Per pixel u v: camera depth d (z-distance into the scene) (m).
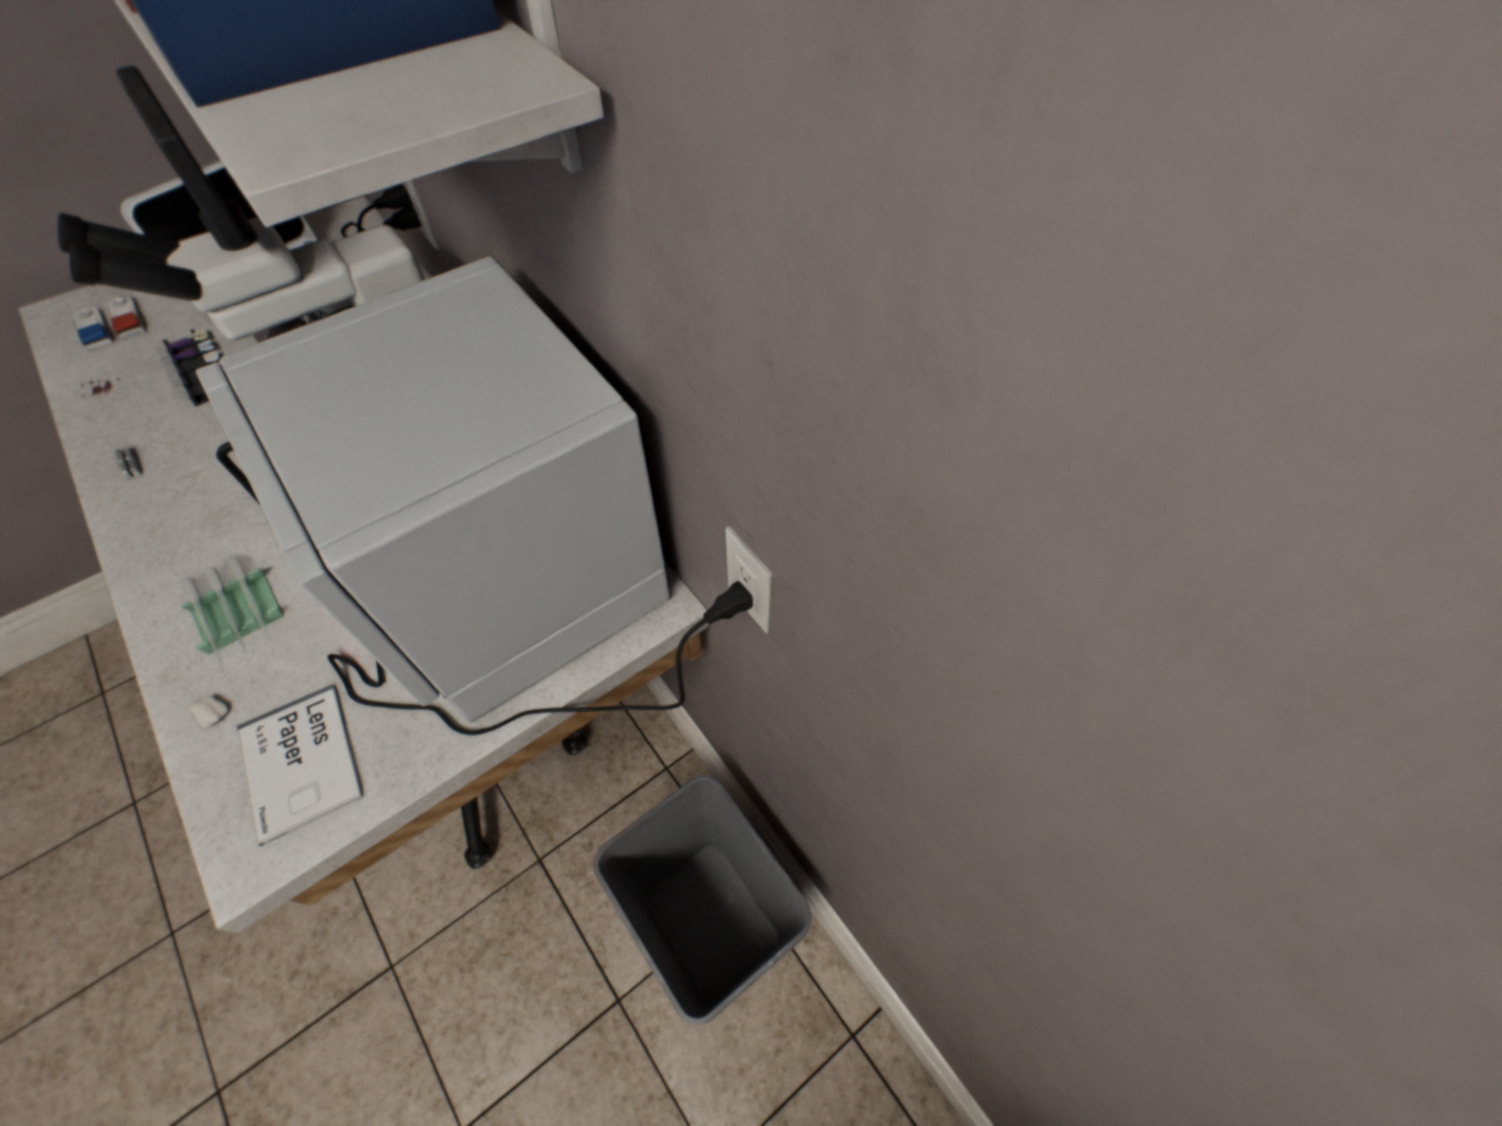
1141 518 0.290
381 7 0.435
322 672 0.865
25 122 1.109
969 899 0.686
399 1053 1.279
